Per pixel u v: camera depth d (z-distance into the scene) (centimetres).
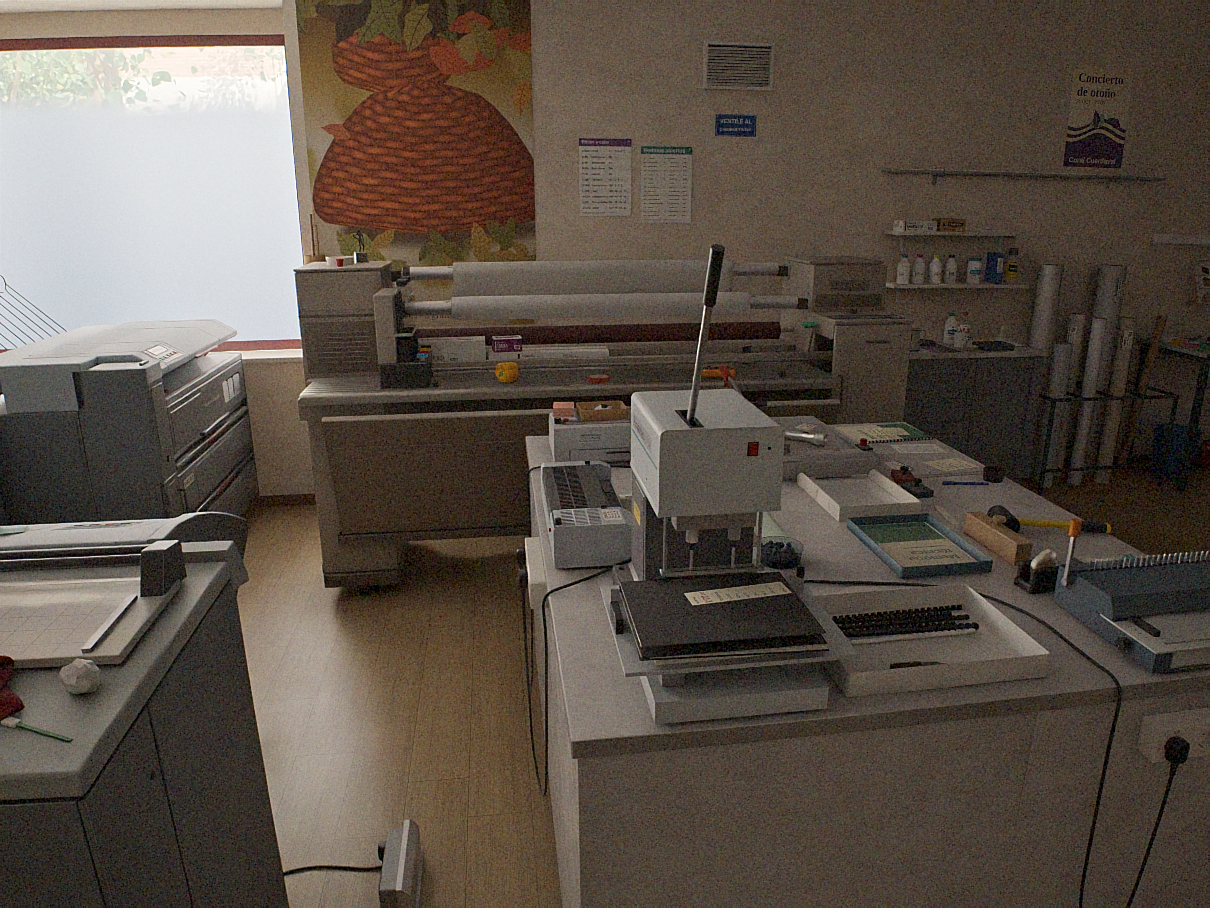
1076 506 490.0
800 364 395.5
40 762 103.6
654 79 453.7
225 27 436.0
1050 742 150.0
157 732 127.0
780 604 145.4
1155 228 520.9
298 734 279.9
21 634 130.9
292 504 493.0
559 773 194.3
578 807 139.1
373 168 445.9
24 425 329.1
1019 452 505.5
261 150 459.8
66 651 126.1
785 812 145.7
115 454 338.1
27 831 103.2
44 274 461.5
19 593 145.0
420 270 391.8
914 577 191.6
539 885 217.5
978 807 152.1
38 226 453.7
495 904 211.2
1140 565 174.4
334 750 271.8
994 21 469.4
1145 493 511.4
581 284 402.4
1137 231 519.8
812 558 202.6
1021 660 148.4
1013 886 159.8
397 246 459.5
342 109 435.1
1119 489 515.2
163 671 130.3
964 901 158.9
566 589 186.7
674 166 468.2
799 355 384.5
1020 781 151.7
